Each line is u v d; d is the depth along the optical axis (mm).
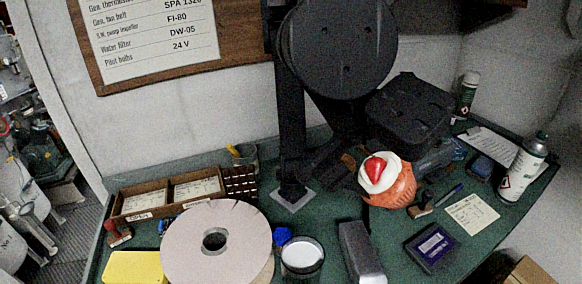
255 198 527
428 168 498
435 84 800
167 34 440
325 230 445
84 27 374
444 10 632
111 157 550
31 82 1649
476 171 482
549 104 460
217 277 303
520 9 470
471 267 304
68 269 1224
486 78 678
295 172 216
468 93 703
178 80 513
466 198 441
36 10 328
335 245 411
